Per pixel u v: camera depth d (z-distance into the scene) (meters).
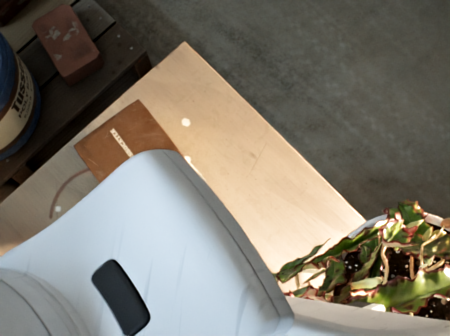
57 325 0.194
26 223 0.821
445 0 1.678
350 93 1.627
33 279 0.207
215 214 0.196
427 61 1.643
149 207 0.197
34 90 1.450
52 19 1.488
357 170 1.587
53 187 0.830
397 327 0.260
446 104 1.619
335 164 1.590
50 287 0.205
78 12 1.552
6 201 0.827
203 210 0.195
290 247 0.811
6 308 0.190
